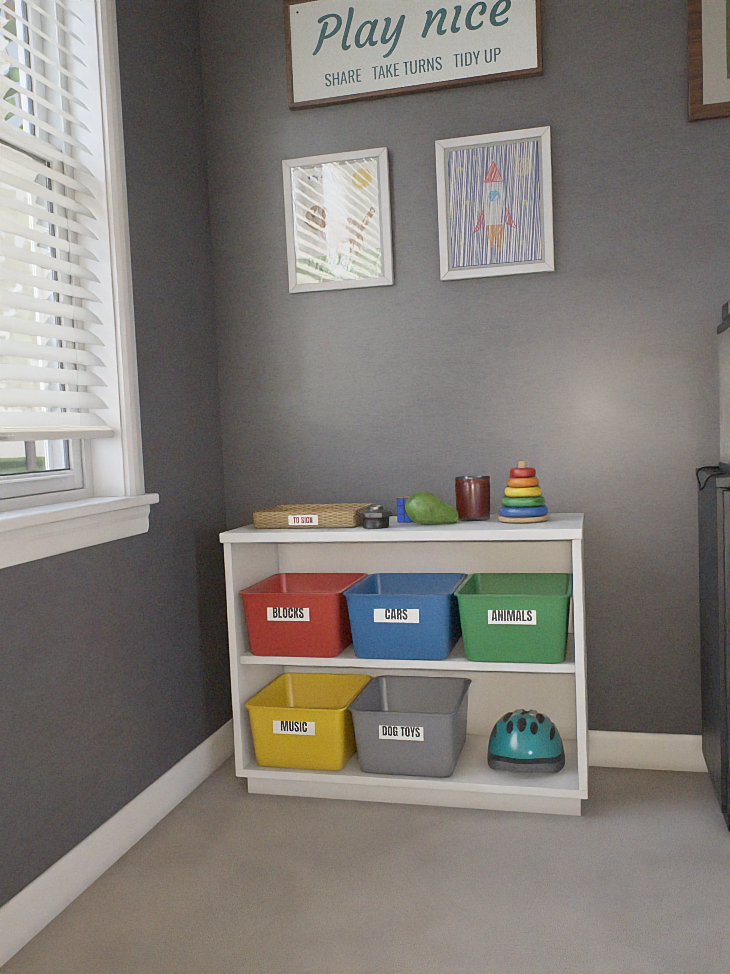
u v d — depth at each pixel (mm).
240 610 2035
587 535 2103
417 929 1467
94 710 1711
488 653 1874
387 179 2137
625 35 1996
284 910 1543
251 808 1971
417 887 1602
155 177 2004
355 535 1901
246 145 2245
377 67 2132
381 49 2127
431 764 1924
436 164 2104
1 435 1476
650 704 2095
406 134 2139
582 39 2020
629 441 2062
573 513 2081
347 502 2249
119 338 1820
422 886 1604
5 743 1454
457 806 1930
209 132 2268
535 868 1652
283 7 2167
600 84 2018
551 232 2051
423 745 1922
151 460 1954
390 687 2202
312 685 2255
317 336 2236
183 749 2070
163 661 1985
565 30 2028
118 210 1812
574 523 1876
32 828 1517
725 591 1683
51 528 1562
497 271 2091
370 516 1927
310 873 1669
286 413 2273
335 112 2180
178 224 2110
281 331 2259
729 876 1593
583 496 2098
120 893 1625
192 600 2134
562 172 2054
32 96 1606
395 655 1928
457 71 2085
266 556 2203
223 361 2306
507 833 1798
